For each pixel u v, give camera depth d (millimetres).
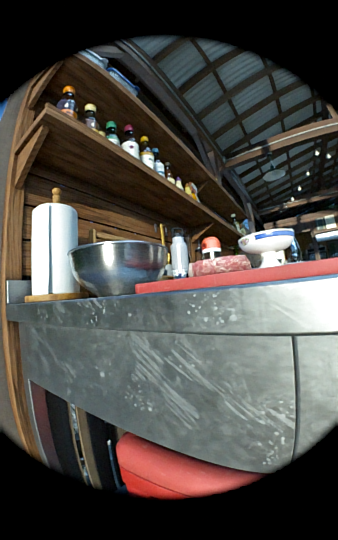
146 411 220
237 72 1926
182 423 193
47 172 611
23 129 544
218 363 176
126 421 237
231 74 1933
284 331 133
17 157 527
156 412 212
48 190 608
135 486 346
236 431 162
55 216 463
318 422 128
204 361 184
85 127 501
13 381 447
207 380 181
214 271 227
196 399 186
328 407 126
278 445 141
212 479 270
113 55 1169
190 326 174
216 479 268
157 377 213
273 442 143
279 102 2369
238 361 167
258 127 2749
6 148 544
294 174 4446
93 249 333
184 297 179
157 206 1008
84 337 292
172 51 1484
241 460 156
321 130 2188
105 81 609
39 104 596
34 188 571
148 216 1032
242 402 162
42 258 447
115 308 230
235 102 2327
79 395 297
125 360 242
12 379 446
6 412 448
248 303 148
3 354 481
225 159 2870
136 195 874
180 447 192
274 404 147
